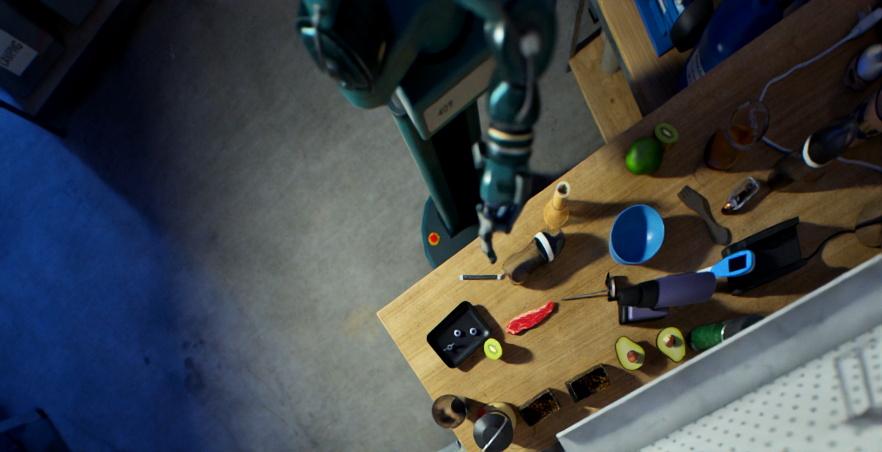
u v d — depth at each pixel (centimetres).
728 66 65.0
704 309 78.5
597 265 77.6
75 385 195.3
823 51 63.0
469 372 87.3
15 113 138.9
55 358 191.1
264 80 143.4
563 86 136.5
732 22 77.9
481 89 53.0
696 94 66.7
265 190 156.6
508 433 67.6
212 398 190.7
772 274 70.6
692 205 72.0
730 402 49.8
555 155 143.9
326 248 162.3
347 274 165.1
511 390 87.9
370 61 39.8
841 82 64.2
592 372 82.9
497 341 80.2
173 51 142.4
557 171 145.6
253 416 192.0
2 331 188.7
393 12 40.7
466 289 81.4
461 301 82.3
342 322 172.3
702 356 47.2
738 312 78.1
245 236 163.4
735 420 44.4
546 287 79.9
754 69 64.8
